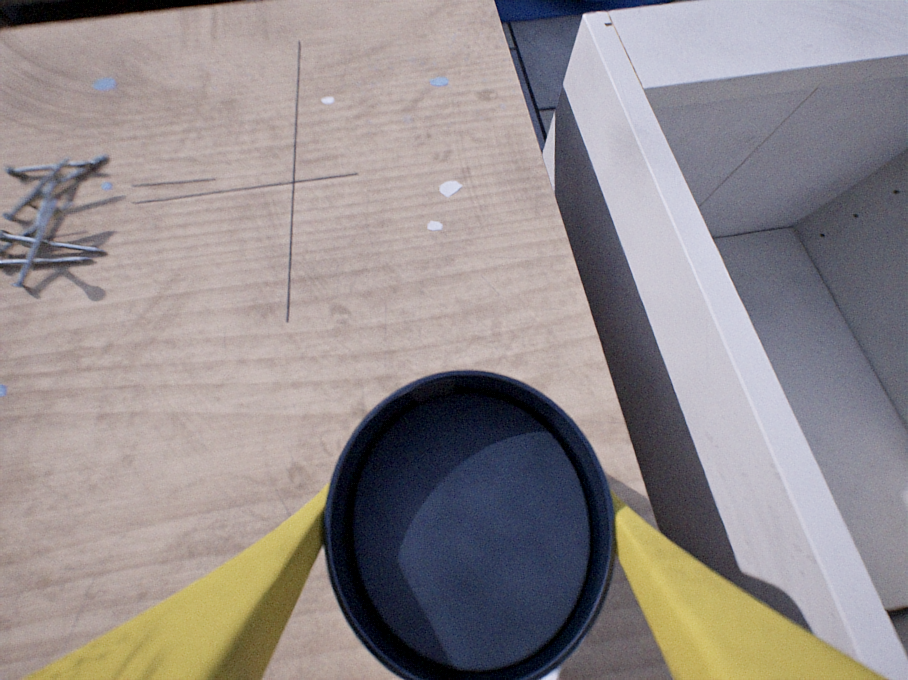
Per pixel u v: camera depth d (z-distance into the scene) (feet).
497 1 4.223
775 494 0.536
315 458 0.538
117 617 0.475
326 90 0.791
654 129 0.739
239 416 0.560
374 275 0.638
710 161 1.367
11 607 0.481
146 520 0.513
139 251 0.661
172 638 0.200
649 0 4.444
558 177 1.154
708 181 1.484
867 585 0.475
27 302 0.629
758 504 0.569
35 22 4.517
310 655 0.460
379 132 0.749
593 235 0.979
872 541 1.484
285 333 0.604
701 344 0.640
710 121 1.177
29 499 0.524
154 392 0.574
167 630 0.204
